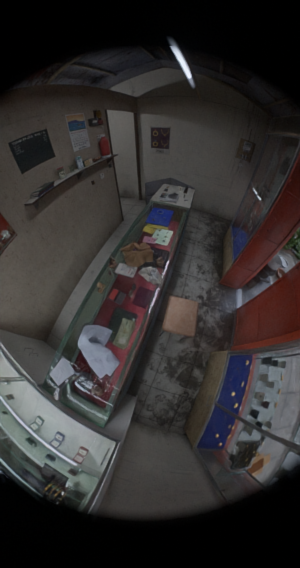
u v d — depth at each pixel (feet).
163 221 3.860
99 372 1.990
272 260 5.223
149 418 3.560
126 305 3.426
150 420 3.515
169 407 3.759
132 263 3.122
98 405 2.231
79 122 2.455
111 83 2.305
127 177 9.007
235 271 5.094
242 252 4.206
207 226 8.418
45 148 2.191
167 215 4.029
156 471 1.216
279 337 2.369
